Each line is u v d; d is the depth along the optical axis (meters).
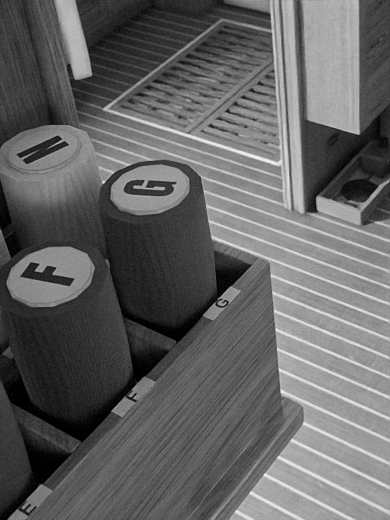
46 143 0.413
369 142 3.031
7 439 0.325
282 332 2.516
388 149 2.934
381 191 2.849
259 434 0.462
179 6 3.949
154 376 0.370
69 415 0.365
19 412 0.364
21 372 0.360
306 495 2.129
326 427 2.265
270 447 0.464
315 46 2.500
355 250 2.727
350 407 2.302
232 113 3.481
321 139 2.811
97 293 0.339
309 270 2.685
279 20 2.492
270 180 3.023
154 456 0.385
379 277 2.632
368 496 2.109
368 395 2.323
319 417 2.289
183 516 0.424
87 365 0.350
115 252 0.384
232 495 0.446
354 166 2.976
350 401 2.315
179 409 0.390
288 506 2.113
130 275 0.386
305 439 2.245
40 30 0.435
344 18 2.393
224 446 0.435
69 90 0.462
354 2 2.348
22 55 0.437
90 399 0.361
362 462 2.178
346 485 2.137
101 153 3.247
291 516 2.093
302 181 2.793
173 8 3.976
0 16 0.419
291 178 2.822
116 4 3.791
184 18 3.923
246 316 0.412
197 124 3.317
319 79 2.557
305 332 2.506
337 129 2.875
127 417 0.359
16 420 0.342
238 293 0.400
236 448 0.446
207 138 3.245
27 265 0.352
